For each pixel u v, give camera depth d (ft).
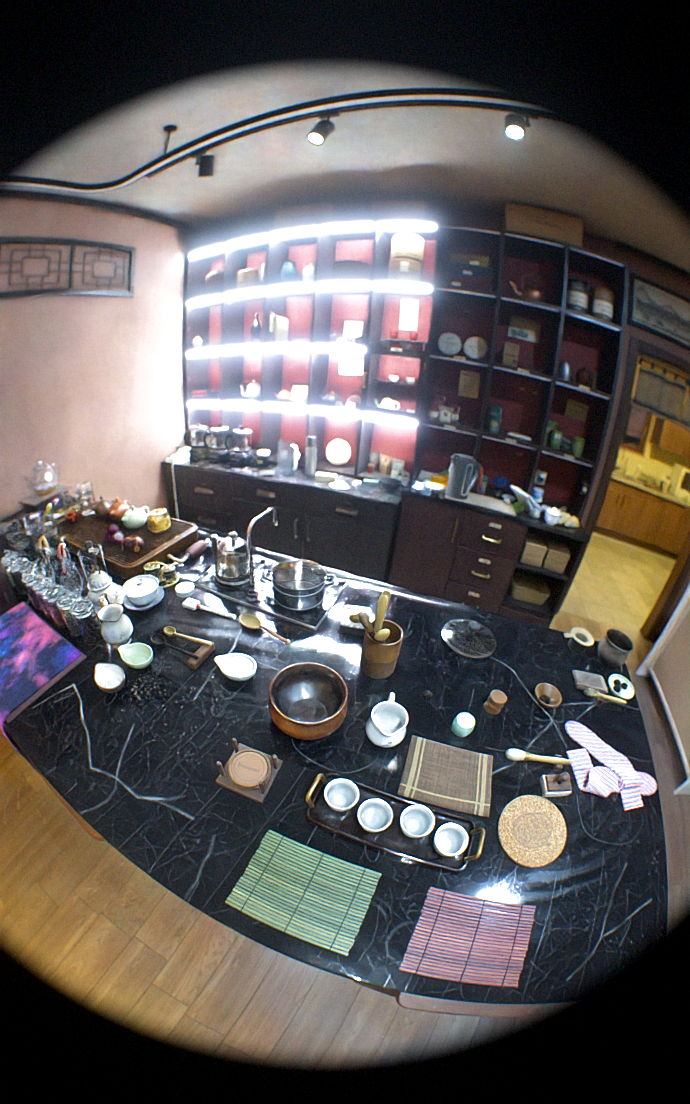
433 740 2.094
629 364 4.630
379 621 2.465
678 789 3.178
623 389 4.940
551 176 2.408
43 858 2.467
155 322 6.450
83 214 3.413
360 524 6.904
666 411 4.740
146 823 1.443
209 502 8.249
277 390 7.907
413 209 4.299
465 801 1.687
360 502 6.684
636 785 1.499
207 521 8.446
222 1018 1.381
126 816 1.447
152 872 1.207
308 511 7.247
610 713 2.153
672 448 10.034
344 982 1.930
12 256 2.728
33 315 3.780
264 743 2.028
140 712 2.093
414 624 3.140
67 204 2.978
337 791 1.731
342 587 3.532
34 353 4.167
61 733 1.795
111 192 3.302
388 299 6.113
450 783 1.802
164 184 3.578
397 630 2.559
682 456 9.897
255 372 8.105
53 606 2.568
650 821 1.273
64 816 3.100
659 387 4.539
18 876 2.080
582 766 1.779
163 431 8.009
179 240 5.801
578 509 5.933
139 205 4.152
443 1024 1.320
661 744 4.180
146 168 2.385
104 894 2.384
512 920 1.009
